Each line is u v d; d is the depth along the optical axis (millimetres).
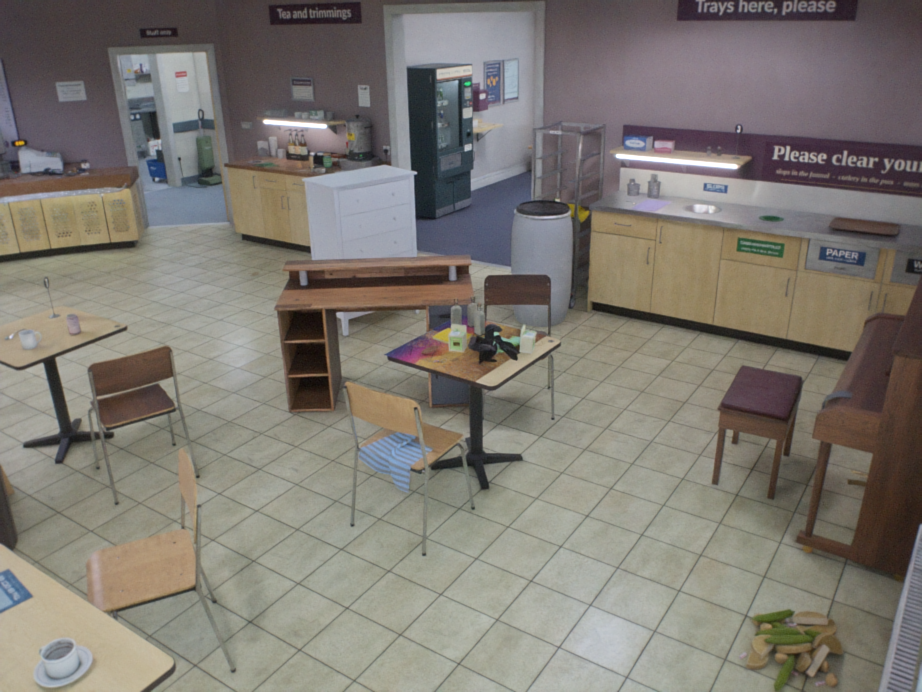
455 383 5161
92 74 8965
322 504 4241
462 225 9548
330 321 5173
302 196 8287
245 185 8728
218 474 4535
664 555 3785
